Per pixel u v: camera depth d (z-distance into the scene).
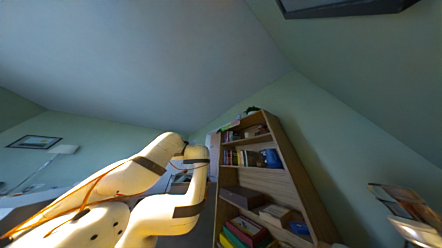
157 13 0.755
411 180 0.390
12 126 1.946
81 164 2.183
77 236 0.095
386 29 0.172
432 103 0.205
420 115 0.252
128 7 0.729
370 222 0.417
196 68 1.196
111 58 1.105
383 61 0.221
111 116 2.635
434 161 0.353
